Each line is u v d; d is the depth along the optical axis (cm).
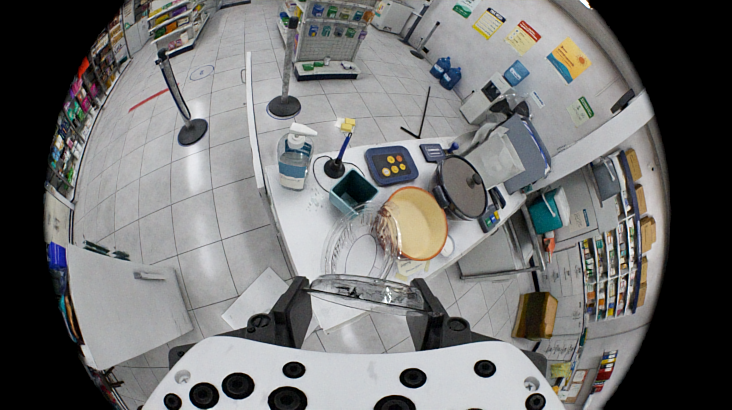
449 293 159.1
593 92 72.7
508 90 180.7
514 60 164.7
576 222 88.5
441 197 50.7
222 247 115.2
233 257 116.0
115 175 84.3
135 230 88.0
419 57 296.5
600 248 117.0
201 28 163.9
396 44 294.6
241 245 120.4
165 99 123.1
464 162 57.7
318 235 48.0
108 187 77.8
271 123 155.5
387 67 243.7
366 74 220.1
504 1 104.2
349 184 51.4
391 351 128.1
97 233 62.0
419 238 56.0
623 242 69.9
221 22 189.2
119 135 90.2
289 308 7.9
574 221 90.3
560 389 69.5
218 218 119.7
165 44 111.9
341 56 187.7
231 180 130.5
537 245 91.5
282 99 154.4
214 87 147.4
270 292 116.5
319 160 54.4
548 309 146.4
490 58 198.2
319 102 179.2
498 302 176.4
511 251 115.9
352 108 189.7
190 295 96.1
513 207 81.7
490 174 64.0
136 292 46.8
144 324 42.7
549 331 139.5
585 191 76.4
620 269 69.1
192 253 105.6
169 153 115.5
